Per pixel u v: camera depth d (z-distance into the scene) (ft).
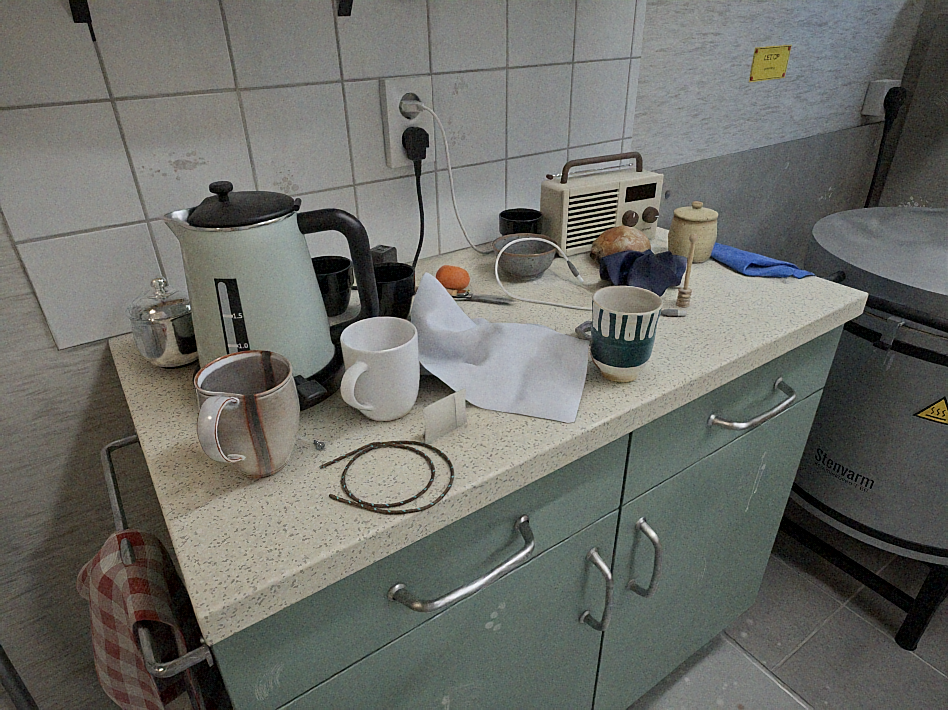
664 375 2.411
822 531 5.540
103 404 2.903
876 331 3.779
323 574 1.666
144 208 2.655
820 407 4.277
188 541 1.697
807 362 3.126
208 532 1.725
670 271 2.946
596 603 2.858
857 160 5.918
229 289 2.015
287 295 2.103
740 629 4.687
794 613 4.800
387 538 1.755
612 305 2.406
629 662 3.401
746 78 4.632
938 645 4.538
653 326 2.232
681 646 3.792
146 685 2.151
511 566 2.047
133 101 2.473
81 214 2.528
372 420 2.184
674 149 4.491
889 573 5.118
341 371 2.368
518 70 3.443
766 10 4.450
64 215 2.496
